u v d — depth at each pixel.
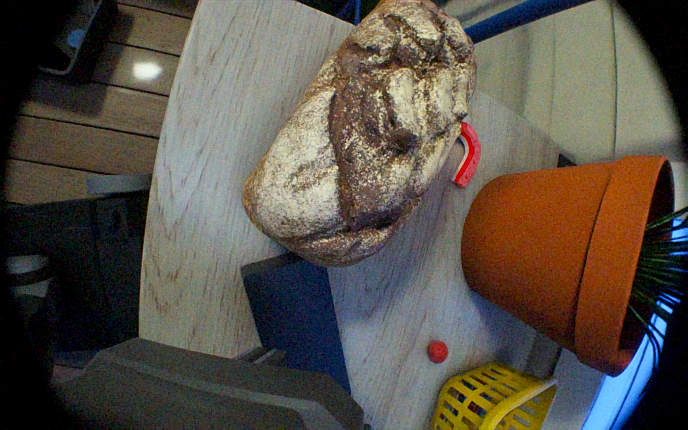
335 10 0.884
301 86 0.203
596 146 0.375
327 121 0.112
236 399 0.083
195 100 0.174
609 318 0.146
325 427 0.080
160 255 0.177
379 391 0.275
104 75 0.748
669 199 0.202
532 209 0.220
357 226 0.136
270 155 0.120
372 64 0.121
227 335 0.203
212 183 0.186
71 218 0.640
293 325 0.199
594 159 0.377
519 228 0.226
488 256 0.255
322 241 0.133
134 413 0.063
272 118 0.198
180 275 0.184
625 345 0.211
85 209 0.656
